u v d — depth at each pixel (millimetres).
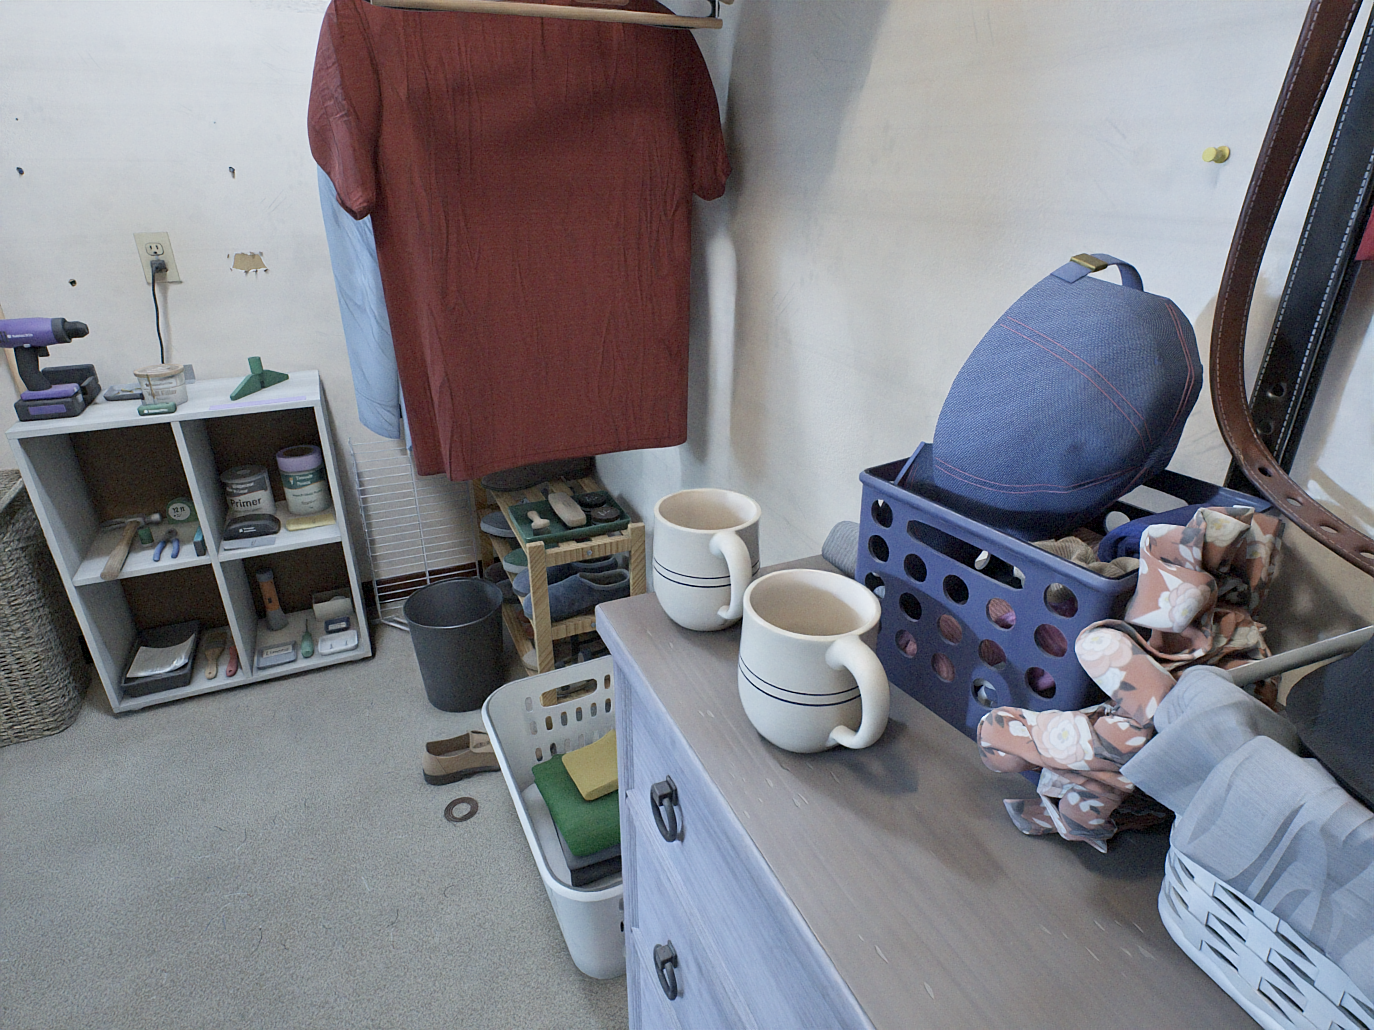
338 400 2115
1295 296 471
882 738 503
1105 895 396
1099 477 466
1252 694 365
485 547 2392
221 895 1441
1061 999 347
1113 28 583
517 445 1150
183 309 1889
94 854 1526
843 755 489
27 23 1588
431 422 1106
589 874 1437
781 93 996
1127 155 590
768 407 1167
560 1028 1220
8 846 1544
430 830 1580
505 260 1043
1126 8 572
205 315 1912
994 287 730
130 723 1881
